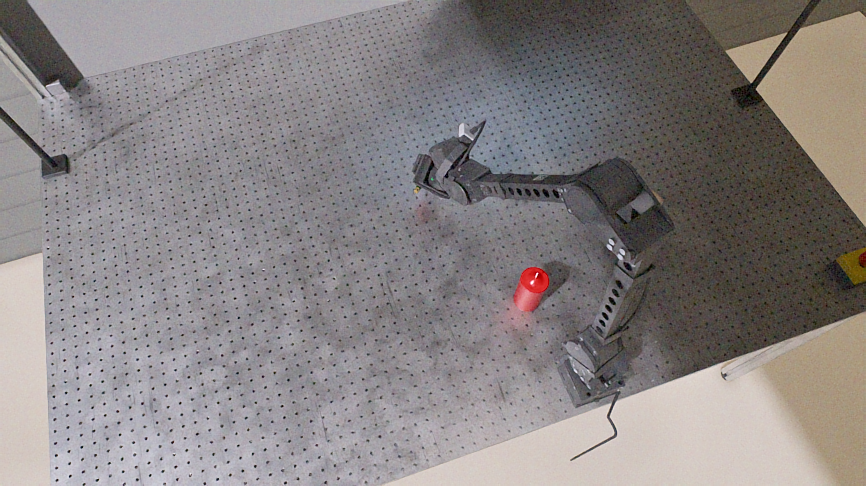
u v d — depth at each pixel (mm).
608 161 780
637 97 1541
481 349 1224
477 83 1569
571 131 1490
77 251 1342
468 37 1649
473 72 1587
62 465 1124
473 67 1596
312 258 1328
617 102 1533
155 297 1286
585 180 761
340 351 1225
